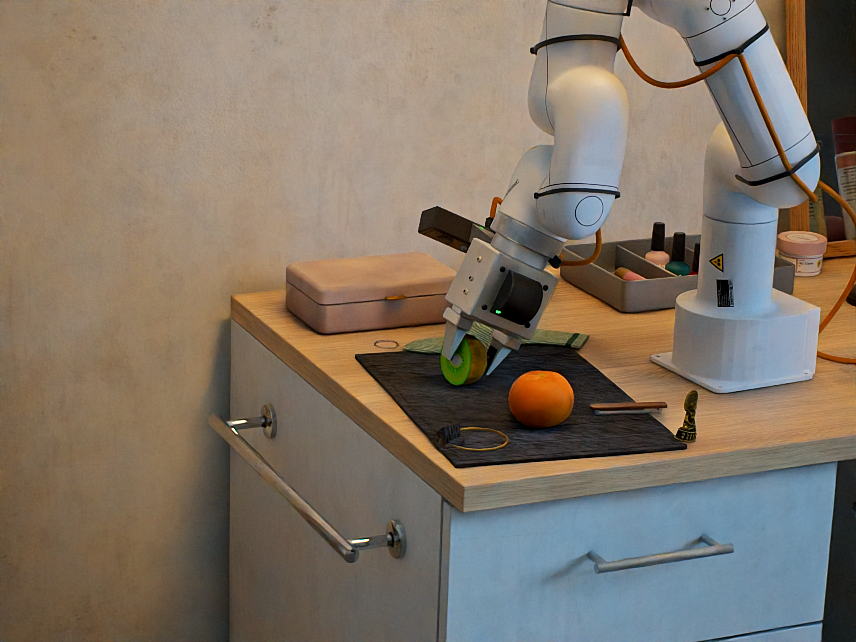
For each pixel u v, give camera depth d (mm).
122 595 2687
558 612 2161
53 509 2617
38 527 2616
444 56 2659
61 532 2630
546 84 2218
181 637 2737
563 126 2188
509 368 2366
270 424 2503
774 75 2162
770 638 2280
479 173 2723
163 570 2700
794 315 2340
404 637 2207
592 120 2180
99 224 2540
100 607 2679
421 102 2664
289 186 2624
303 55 2584
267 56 2566
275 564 2552
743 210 2305
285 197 2626
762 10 2824
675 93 2806
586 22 2197
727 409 2270
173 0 2501
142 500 2662
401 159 2674
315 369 2371
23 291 2526
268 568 2576
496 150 2724
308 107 2605
